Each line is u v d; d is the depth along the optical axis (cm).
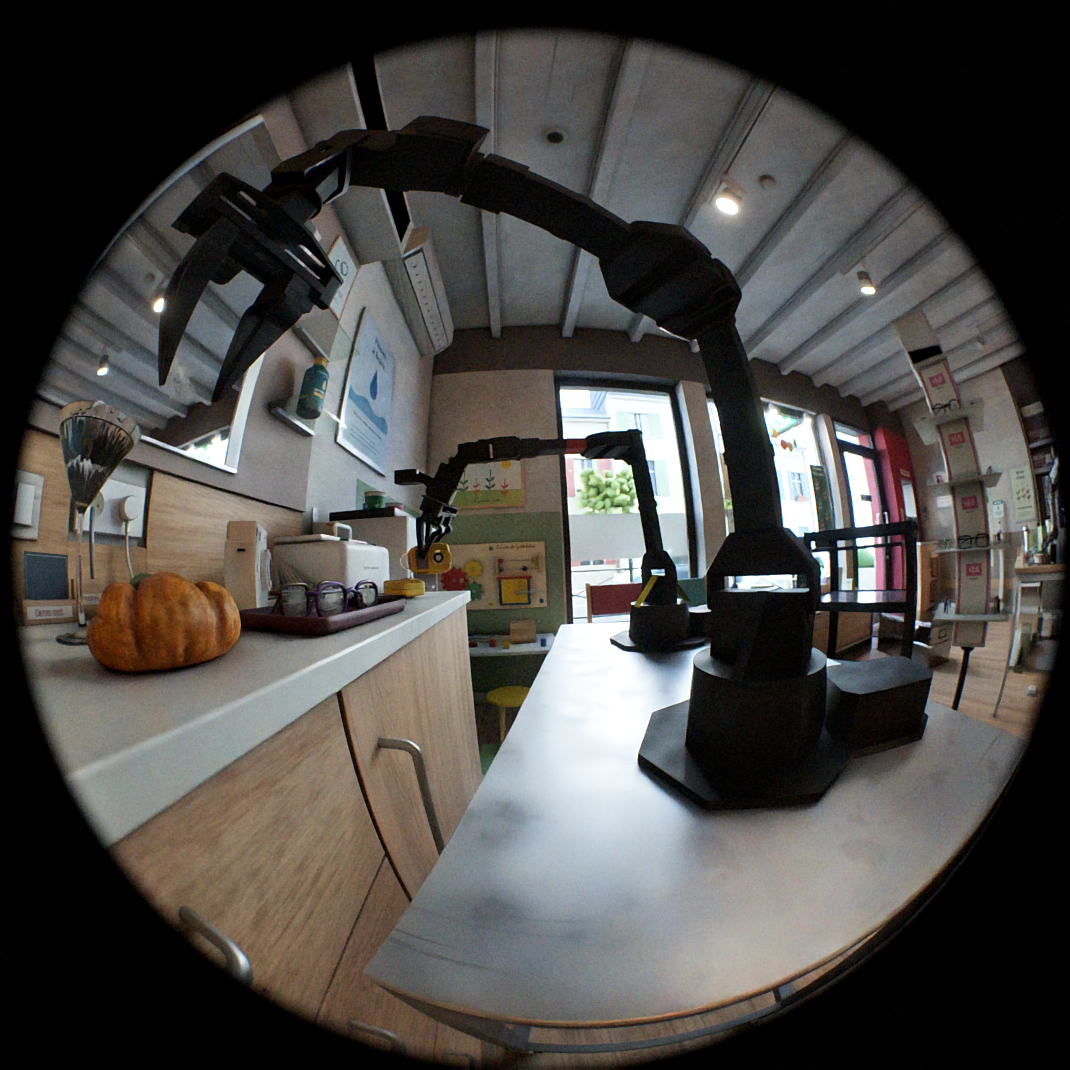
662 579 62.8
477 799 19.1
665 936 6.2
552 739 28.6
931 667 103.0
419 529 57.0
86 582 9.3
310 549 46.3
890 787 8.3
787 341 204.7
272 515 63.2
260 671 12.4
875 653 172.5
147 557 25.6
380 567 61.2
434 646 46.4
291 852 8.4
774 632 20.7
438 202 100.7
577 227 17.1
